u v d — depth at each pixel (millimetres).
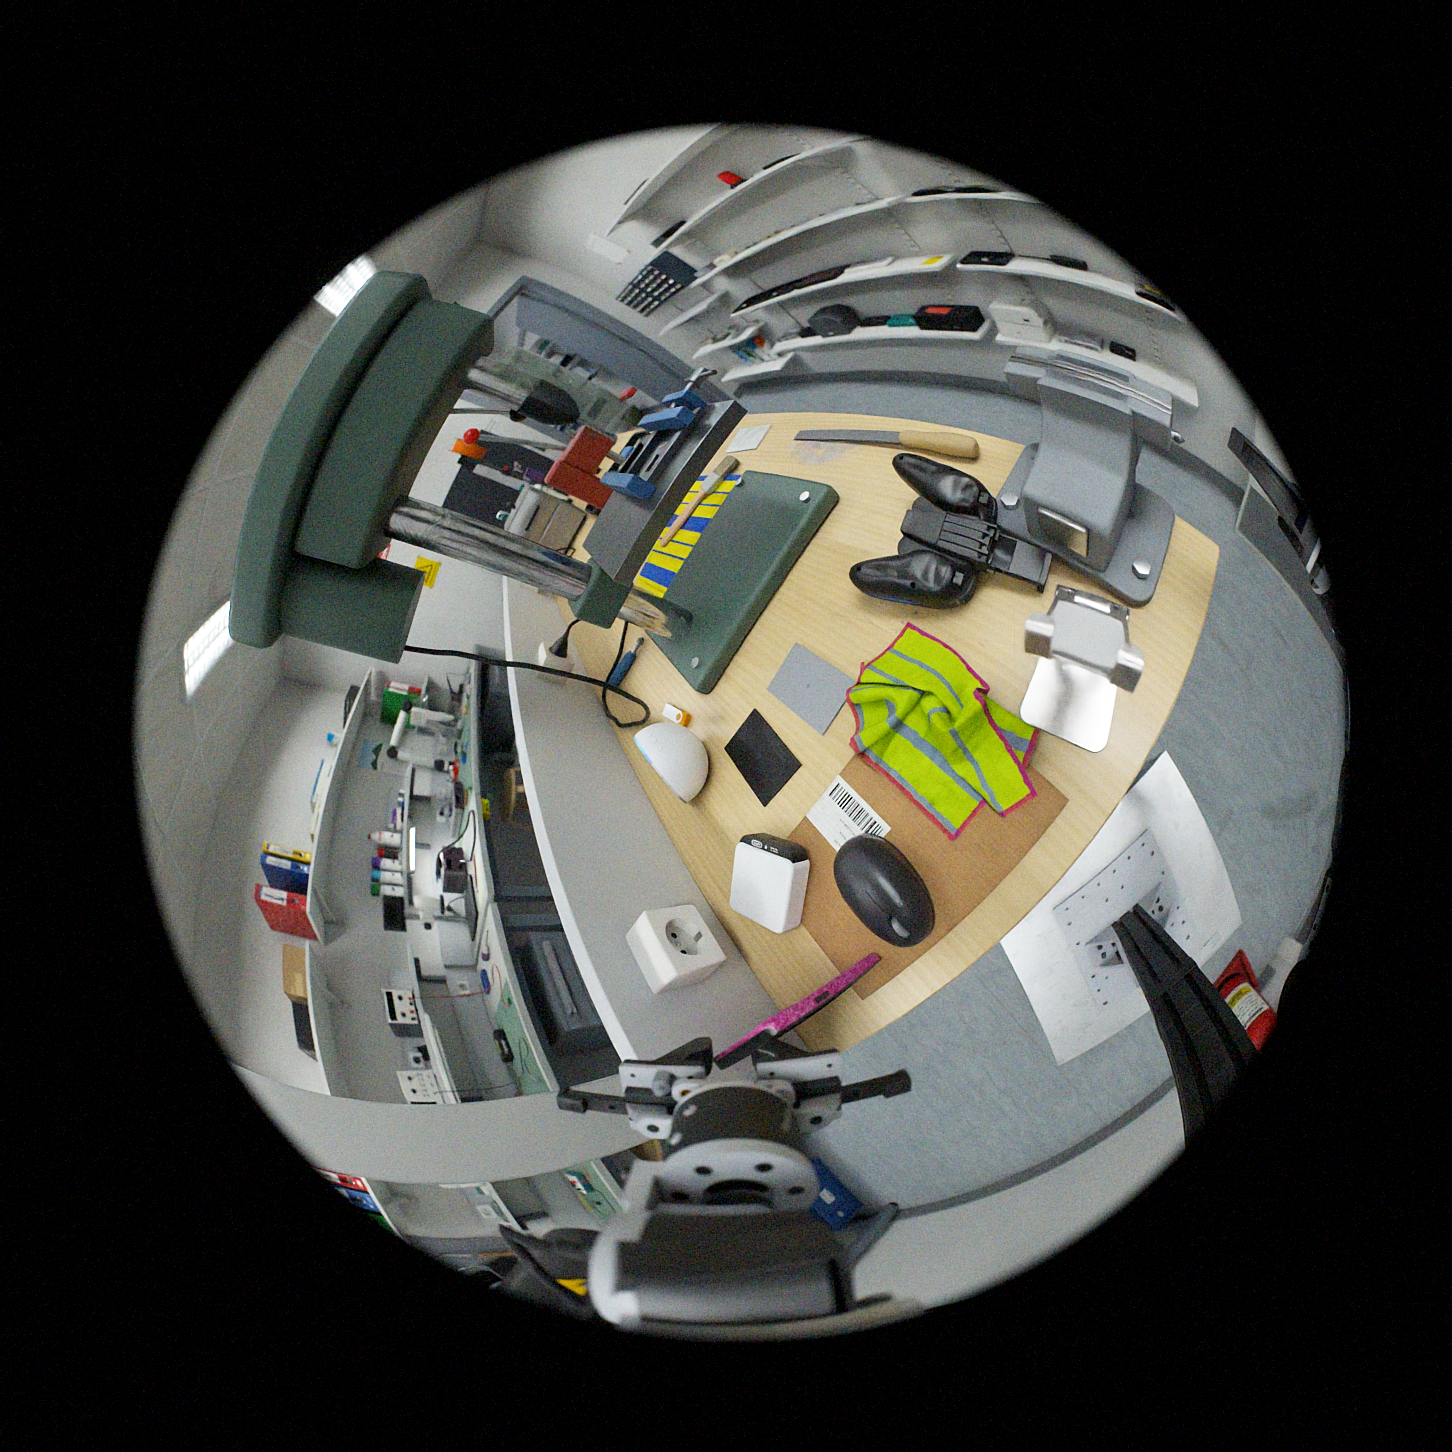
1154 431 81
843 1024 286
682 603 522
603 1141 142
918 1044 900
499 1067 1008
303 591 171
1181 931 262
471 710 1959
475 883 1348
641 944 303
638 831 465
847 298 901
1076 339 359
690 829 469
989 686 268
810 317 1058
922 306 710
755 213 448
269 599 135
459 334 125
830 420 434
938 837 273
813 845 348
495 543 303
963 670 279
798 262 746
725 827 431
